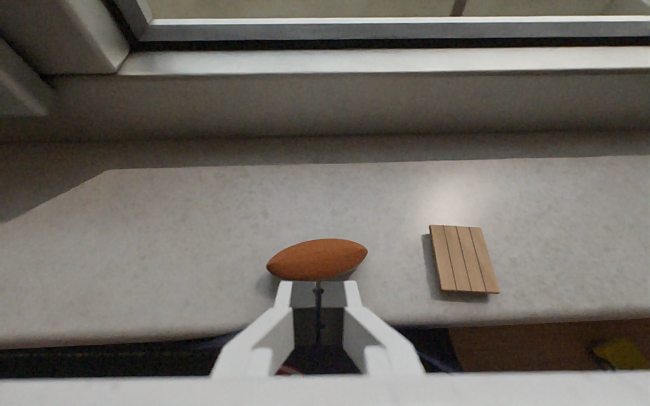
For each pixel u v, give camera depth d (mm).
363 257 126
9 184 163
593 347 311
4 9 113
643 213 157
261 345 71
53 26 120
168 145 183
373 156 180
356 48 160
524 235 149
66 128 171
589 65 153
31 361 257
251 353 65
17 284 131
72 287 130
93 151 179
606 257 142
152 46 155
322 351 133
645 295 131
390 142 187
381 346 69
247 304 127
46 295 128
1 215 152
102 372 253
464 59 155
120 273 134
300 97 158
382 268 137
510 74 152
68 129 172
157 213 154
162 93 152
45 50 129
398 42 159
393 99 163
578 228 151
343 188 165
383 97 161
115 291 129
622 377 52
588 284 134
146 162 174
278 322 77
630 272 138
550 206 159
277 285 132
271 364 64
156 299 128
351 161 177
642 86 162
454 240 139
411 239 146
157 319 123
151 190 162
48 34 122
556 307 128
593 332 332
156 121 169
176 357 260
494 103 169
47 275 133
